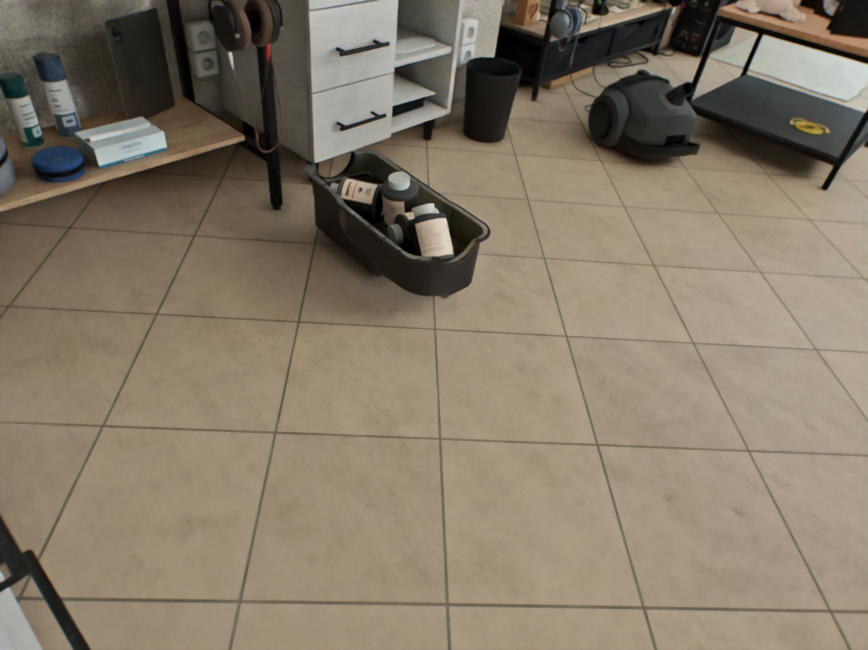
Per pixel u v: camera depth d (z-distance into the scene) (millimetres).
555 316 1455
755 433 1234
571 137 2254
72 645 592
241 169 1840
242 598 893
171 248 1511
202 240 1549
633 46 2894
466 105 2105
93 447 1061
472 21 2008
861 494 1145
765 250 1778
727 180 2106
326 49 1535
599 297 1529
